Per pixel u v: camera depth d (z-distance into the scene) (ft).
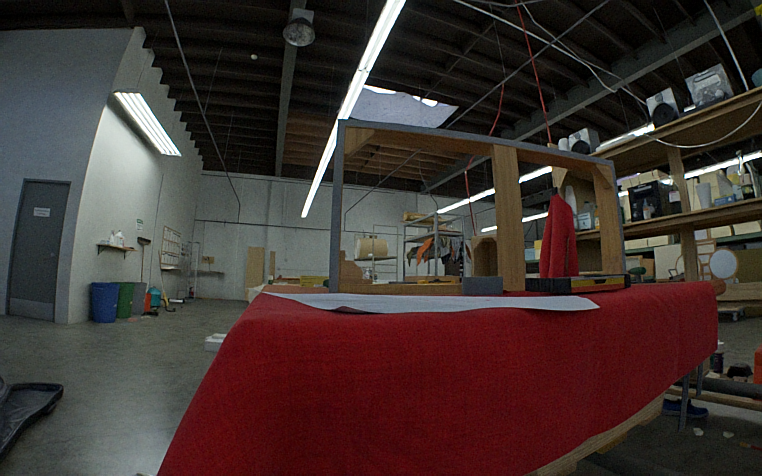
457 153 32.305
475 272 6.373
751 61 11.616
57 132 10.648
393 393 0.780
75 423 3.503
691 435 3.298
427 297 1.994
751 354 5.819
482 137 3.106
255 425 0.624
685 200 4.928
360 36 16.173
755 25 9.203
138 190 17.132
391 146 29.715
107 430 3.648
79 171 10.931
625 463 1.148
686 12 9.686
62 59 10.965
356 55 17.876
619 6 11.487
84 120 11.243
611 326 1.136
